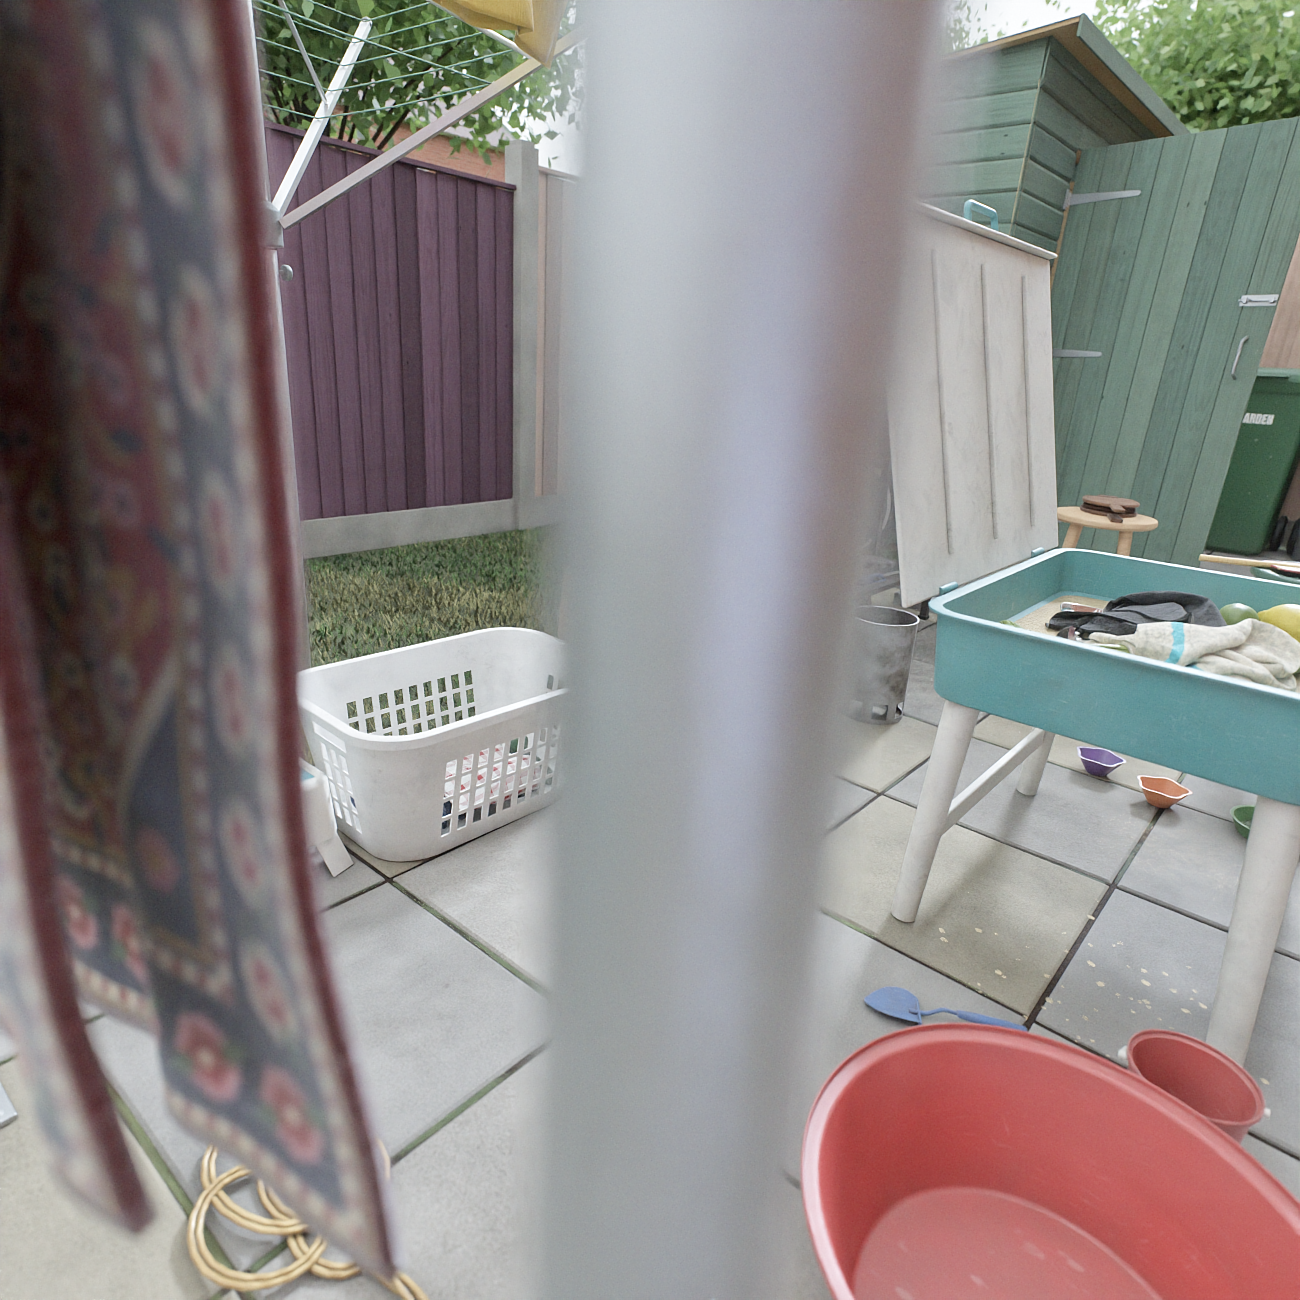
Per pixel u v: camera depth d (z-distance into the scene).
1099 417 4.063
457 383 3.794
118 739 0.367
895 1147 0.943
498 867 1.496
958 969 1.322
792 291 0.078
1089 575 1.747
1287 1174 1.030
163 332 0.285
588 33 0.079
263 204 0.227
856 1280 0.868
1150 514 3.962
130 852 0.385
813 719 0.096
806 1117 1.047
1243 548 4.706
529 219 3.804
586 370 0.087
